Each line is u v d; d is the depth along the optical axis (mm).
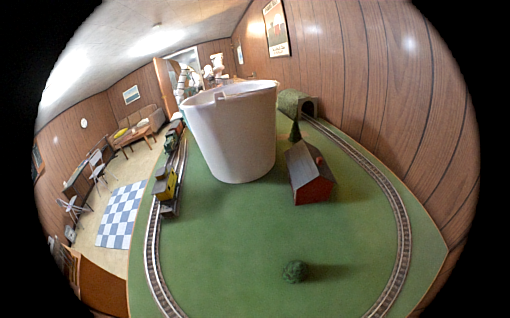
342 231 304
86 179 1659
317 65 702
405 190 329
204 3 830
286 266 236
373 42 280
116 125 3175
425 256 120
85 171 1660
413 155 305
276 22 836
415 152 293
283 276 230
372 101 446
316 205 386
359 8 205
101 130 2400
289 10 607
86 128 1727
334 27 411
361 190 390
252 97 322
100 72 1083
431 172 222
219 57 1647
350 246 265
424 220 208
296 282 213
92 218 1160
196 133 399
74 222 890
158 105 3512
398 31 136
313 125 760
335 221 332
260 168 482
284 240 321
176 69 4150
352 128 633
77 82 598
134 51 1348
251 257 295
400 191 335
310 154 381
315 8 414
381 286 146
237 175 470
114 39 568
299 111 799
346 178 442
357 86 495
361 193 381
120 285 454
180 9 782
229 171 460
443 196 156
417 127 261
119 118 3169
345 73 529
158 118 3280
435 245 114
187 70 1769
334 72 599
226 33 2529
